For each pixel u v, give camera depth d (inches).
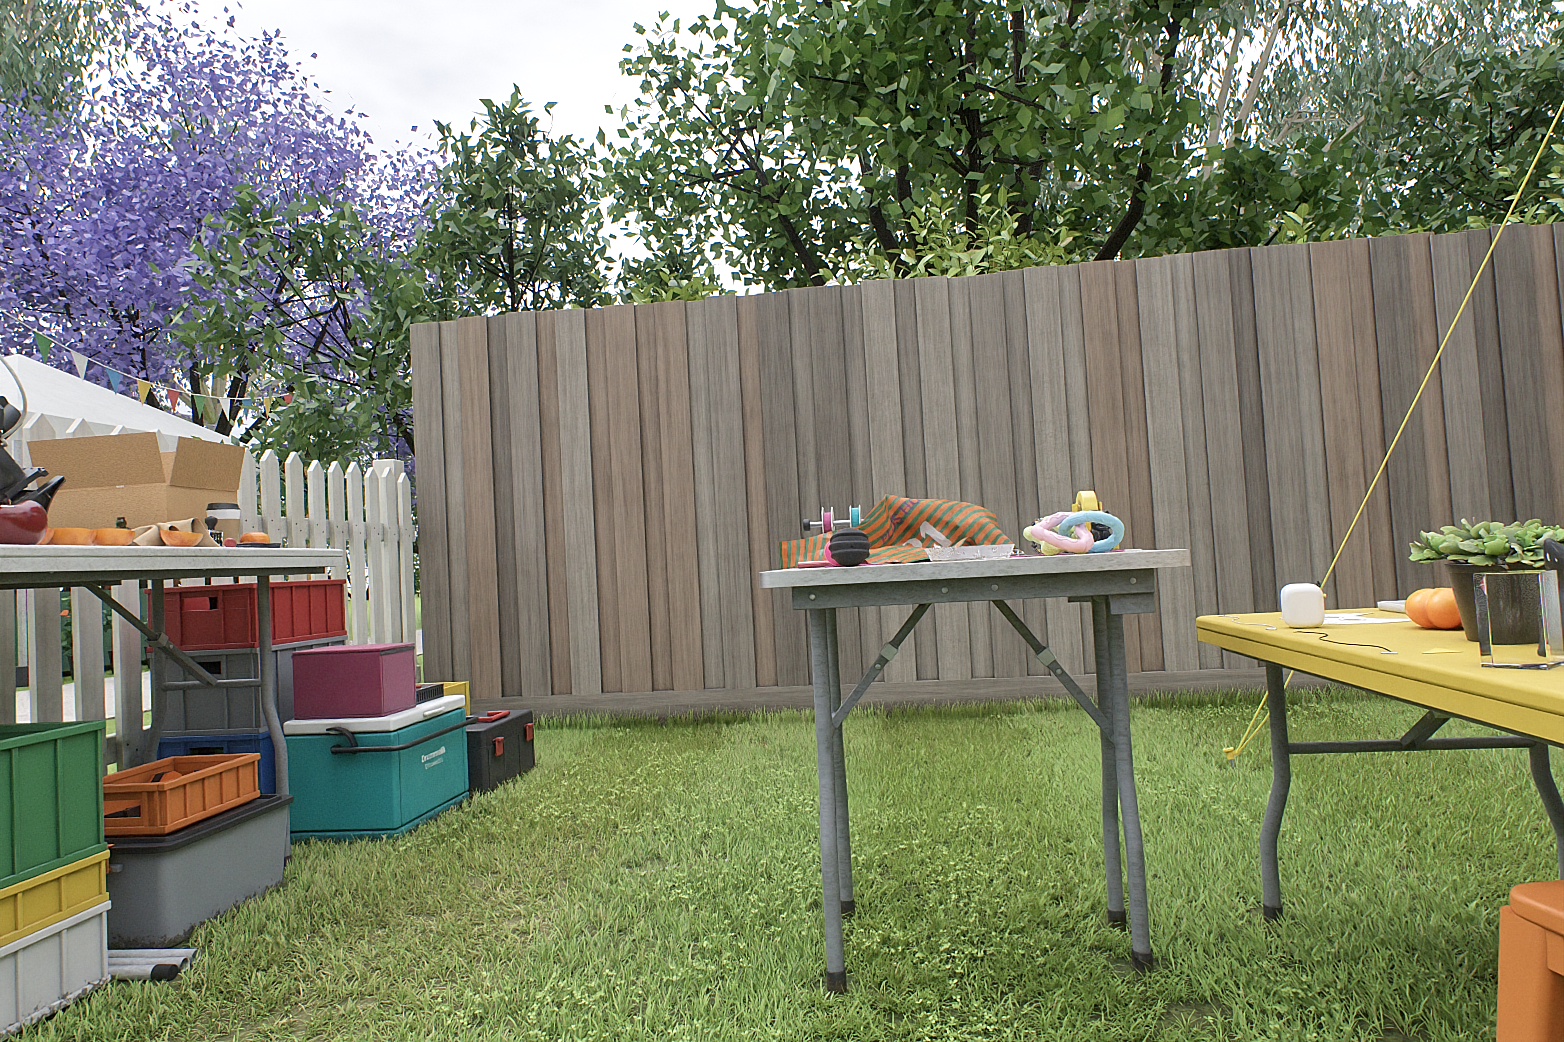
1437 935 56.22
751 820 89.72
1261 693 139.49
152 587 87.20
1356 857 72.95
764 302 150.45
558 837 90.25
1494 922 59.24
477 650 154.20
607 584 152.49
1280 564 139.82
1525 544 40.92
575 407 153.60
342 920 71.34
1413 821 79.62
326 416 238.15
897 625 146.22
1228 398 141.49
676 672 150.13
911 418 147.55
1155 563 51.16
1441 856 71.27
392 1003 56.74
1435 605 47.58
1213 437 141.56
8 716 82.75
